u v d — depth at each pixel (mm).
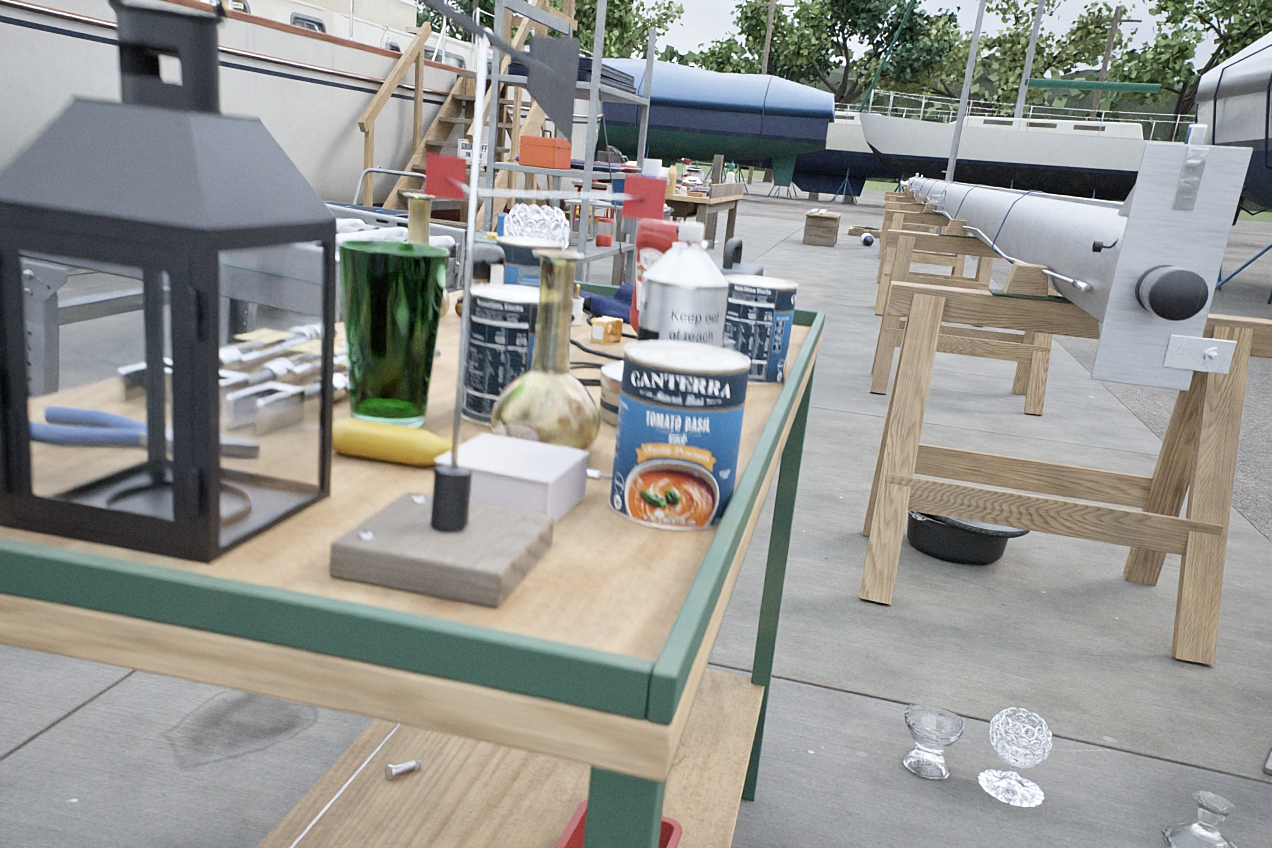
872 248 15883
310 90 7647
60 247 567
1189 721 2352
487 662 483
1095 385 6264
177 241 550
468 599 569
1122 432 5097
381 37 9651
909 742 2129
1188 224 1951
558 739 483
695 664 533
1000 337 5684
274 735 1938
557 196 637
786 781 1950
